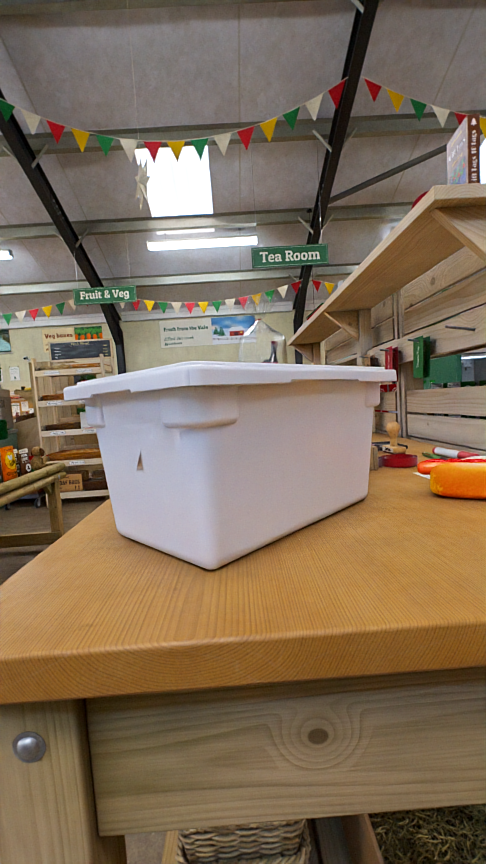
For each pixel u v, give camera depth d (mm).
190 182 5645
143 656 243
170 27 3901
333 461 459
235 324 8473
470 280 872
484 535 383
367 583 303
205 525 330
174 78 4322
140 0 3602
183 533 350
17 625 276
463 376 3693
